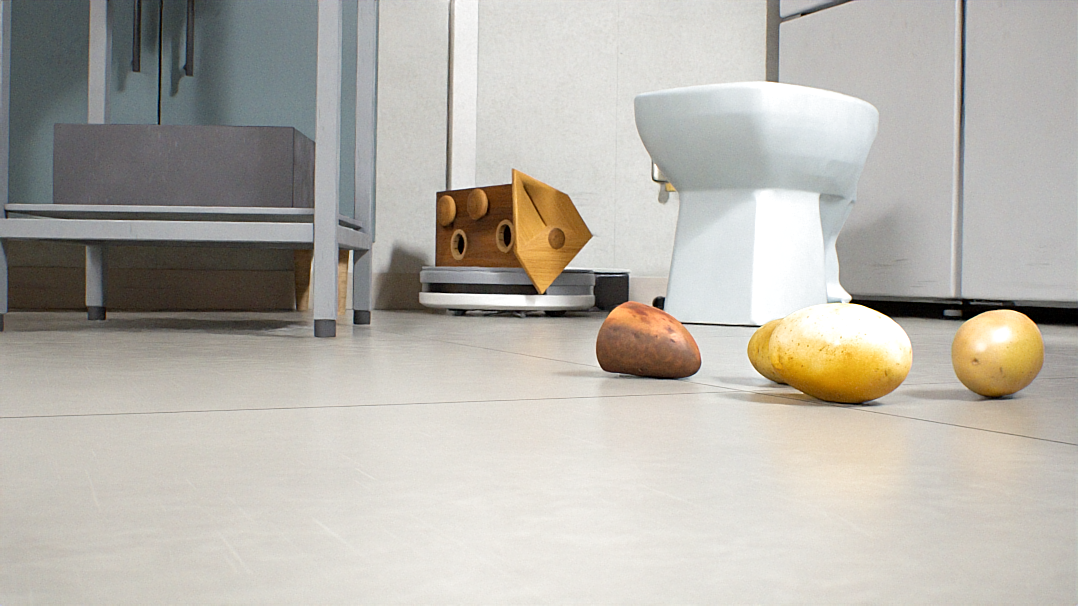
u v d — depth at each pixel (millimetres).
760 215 1817
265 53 1880
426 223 2448
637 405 658
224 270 2244
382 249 2405
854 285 2547
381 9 2387
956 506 371
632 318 837
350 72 1947
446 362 959
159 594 255
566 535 323
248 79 1869
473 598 258
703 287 1857
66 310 2001
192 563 283
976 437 540
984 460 469
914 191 2378
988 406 679
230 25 1852
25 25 1711
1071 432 562
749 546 312
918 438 534
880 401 700
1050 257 2062
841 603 257
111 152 1311
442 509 356
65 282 2110
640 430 549
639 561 294
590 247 2634
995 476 430
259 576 272
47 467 414
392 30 2400
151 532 315
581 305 2103
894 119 2432
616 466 443
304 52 1910
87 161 1310
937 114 2318
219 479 399
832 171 1859
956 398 724
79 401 625
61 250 2116
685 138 1809
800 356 675
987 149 2198
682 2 2730
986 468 449
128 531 316
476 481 405
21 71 1710
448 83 2461
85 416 561
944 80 2300
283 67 1894
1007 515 357
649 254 2707
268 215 1292
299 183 1359
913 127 2380
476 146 2496
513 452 474
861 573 284
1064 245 2034
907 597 263
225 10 1848
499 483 402
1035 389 794
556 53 2579
